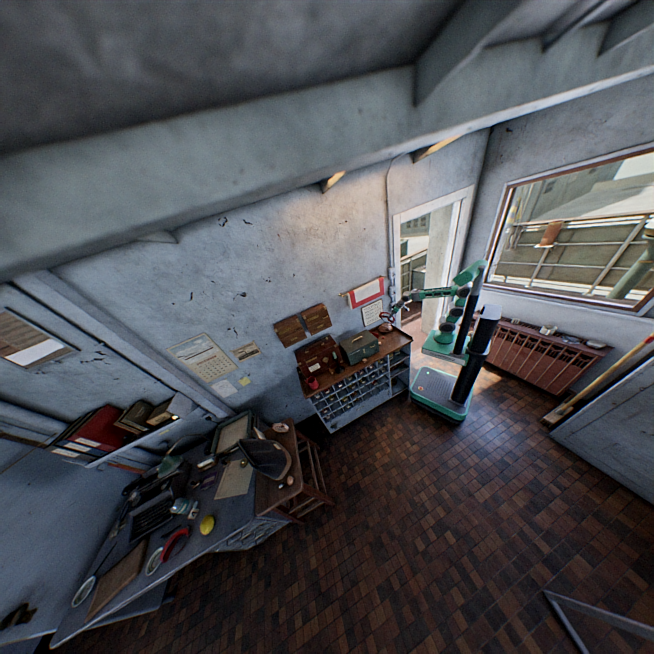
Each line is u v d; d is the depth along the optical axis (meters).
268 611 1.078
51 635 1.279
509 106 0.479
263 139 0.333
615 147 0.855
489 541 1.043
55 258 0.334
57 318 0.840
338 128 0.366
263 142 0.335
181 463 1.208
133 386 1.156
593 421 1.059
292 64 0.270
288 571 1.185
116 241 0.364
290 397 1.820
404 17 0.262
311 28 0.232
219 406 1.445
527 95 0.482
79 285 0.827
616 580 0.847
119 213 0.311
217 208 0.393
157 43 0.192
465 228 1.562
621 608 0.796
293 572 1.175
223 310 1.132
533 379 1.533
